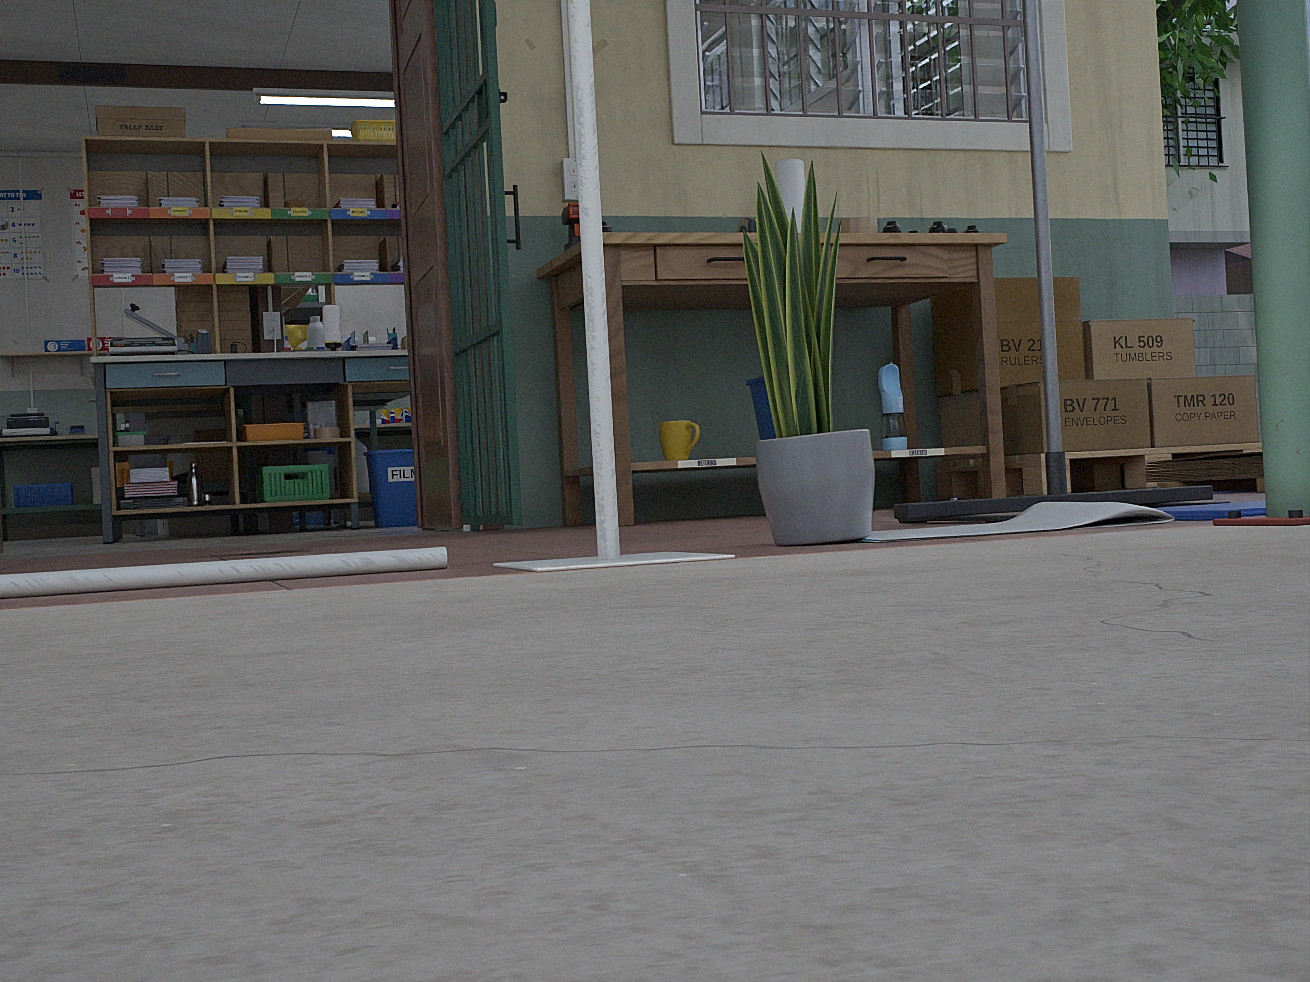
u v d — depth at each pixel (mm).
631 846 325
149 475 6279
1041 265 2658
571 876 302
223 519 8384
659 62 4632
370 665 738
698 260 4013
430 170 4621
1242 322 17762
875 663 632
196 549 3969
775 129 4723
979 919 258
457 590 1354
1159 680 535
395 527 6462
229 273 6630
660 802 370
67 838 366
